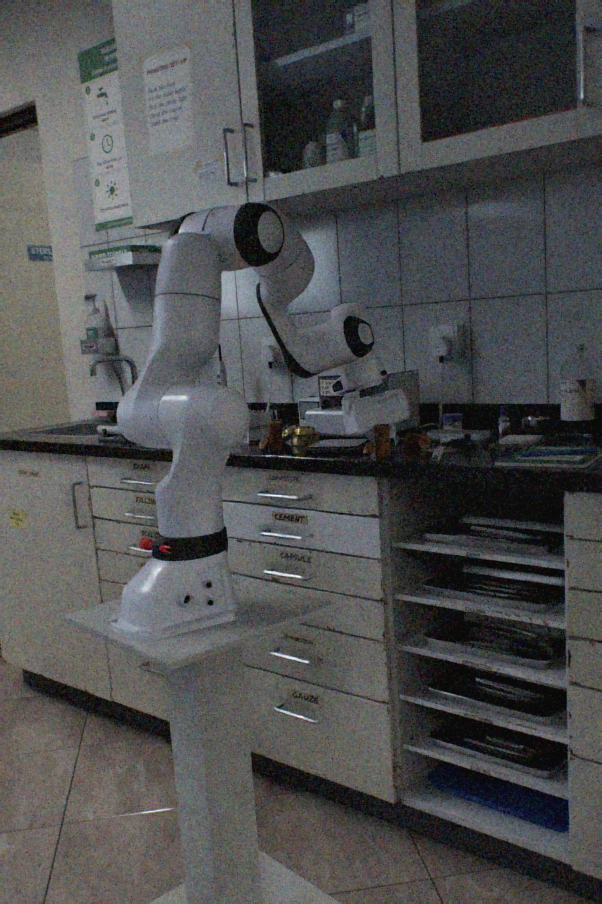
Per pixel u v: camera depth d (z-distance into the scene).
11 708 2.774
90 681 2.587
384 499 1.787
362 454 1.842
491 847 1.821
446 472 1.636
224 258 1.435
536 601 1.699
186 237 1.371
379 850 1.895
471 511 2.029
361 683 1.889
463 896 1.726
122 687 2.484
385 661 1.835
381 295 2.288
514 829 1.741
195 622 1.369
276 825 2.018
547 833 1.720
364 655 1.870
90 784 2.264
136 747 2.451
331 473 1.822
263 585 1.574
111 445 2.306
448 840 1.892
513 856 1.788
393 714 1.866
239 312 2.631
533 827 1.743
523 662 1.679
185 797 1.502
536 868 1.757
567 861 1.650
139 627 1.359
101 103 2.876
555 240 1.960
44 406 4.182
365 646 1.864
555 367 2.010
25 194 4.043
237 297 2.626
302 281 1.591
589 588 1.509
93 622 1.432
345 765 1.963
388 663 1.840
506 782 1.911
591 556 1.497
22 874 1.897
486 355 2.120
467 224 2.094
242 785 1.496
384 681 1.846
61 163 3.080
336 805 2.085
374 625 1.838
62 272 3.184
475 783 1.915
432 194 2.141
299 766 2.061
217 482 1.399
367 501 1.794
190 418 1.325
